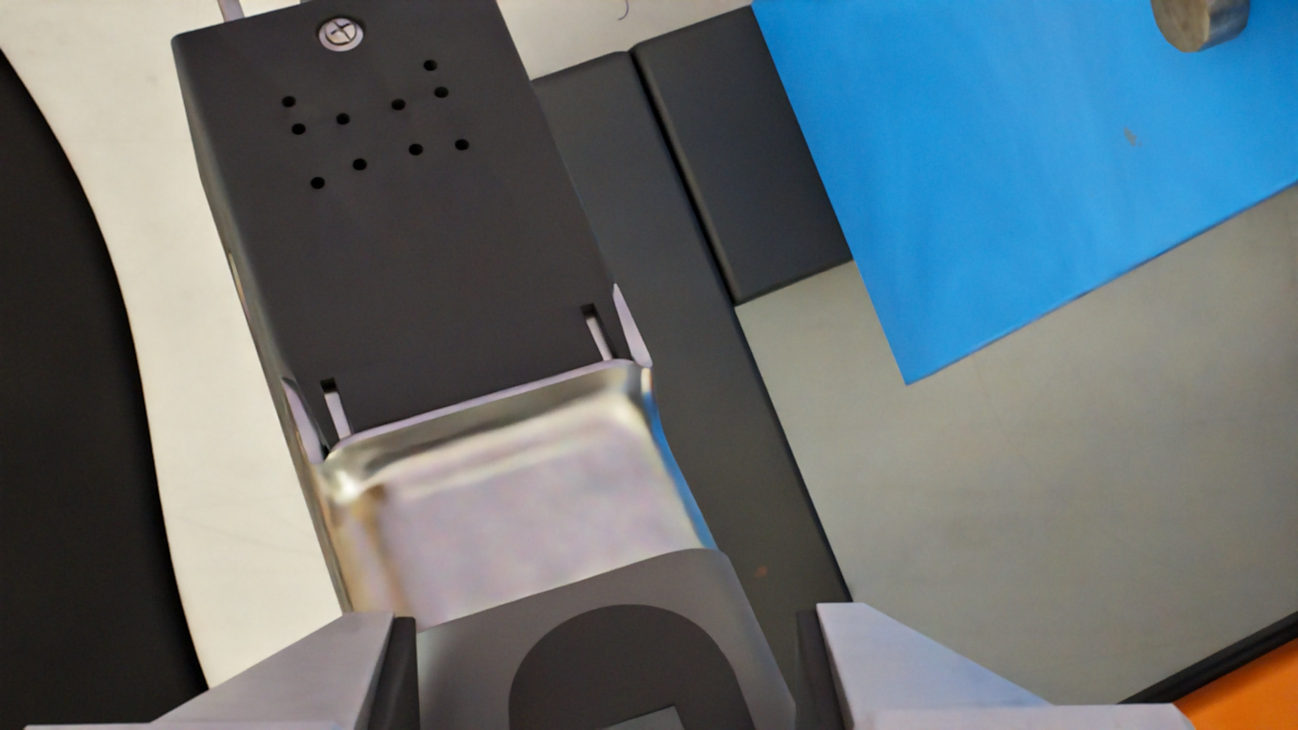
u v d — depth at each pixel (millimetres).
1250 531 551
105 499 459
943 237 441
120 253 467
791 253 475
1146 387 546
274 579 469
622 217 463
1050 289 412
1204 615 543
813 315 518
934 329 458
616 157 464
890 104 440
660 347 462
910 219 450
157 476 463
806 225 477
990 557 526
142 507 461
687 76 472
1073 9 374
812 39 459
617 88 466
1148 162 371
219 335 471
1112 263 391
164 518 463
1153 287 551
